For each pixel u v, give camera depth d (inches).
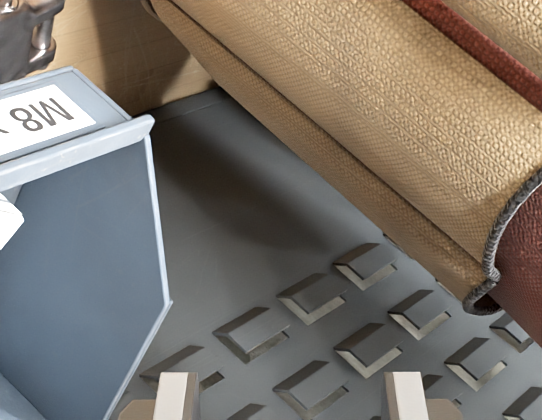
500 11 16.05
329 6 18.40
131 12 25.27
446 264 19.94
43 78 17.70
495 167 17.64
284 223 27.67
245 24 19.59
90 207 18.60
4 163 15.60
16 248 19.67
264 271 26.17
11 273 19.88
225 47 20.97
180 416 9.29
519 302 19.40
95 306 19.09
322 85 19.09
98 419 19.71
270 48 19.47
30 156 15.89
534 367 27.74
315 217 28.33
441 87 17.75
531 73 17.27
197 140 28.54
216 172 27.97
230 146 28.93
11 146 16.18
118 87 26.97
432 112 17.94
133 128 17.31
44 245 19.33
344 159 20.34
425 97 17.92
